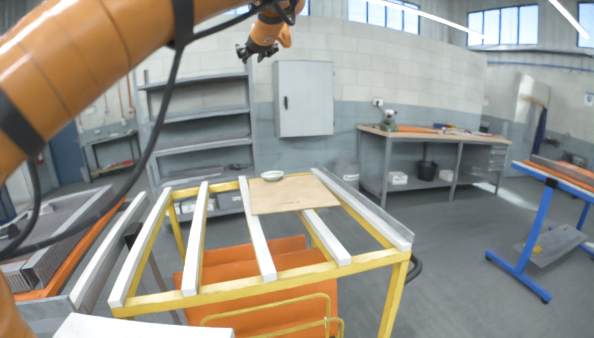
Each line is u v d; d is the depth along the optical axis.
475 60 3.122
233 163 2.835
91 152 4.732
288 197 0.873
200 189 0.988
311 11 4.939
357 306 1.659
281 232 2.532
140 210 0.911
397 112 3.179
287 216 2.846
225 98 2.470
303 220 0.811
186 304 0.489
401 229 0.654
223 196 2.599
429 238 2.415
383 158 3.442
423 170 3.323
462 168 4.027
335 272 0.578
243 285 0.519
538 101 3.938
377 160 3.427
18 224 0.577
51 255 0.449
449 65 3.052
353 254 2.193
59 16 0.080
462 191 3.664
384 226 0.699
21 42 0.070
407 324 1.502
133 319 0.485
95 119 4.447
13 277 0.358
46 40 0.080
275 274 0.526
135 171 0.208
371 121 3.131
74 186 4.556
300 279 0.554
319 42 2.472
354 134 3.146
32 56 0.078
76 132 4.441
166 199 0.937
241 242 2.369
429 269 1.985
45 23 0.076
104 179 4.778
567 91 3.537
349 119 3.030
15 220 0.598
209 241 2.385
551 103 4.005
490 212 2.990
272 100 2.644
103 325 0.363
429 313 1.570
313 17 2.308
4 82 0.070
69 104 0.118
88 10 0.091
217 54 2.218
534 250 1.774
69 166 4.696
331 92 2.543
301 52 2.475
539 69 3.987
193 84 2.285
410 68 2.925
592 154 3.394
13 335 0.123
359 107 2.993
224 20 2.061
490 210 3.048
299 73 2.347
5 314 0.122
